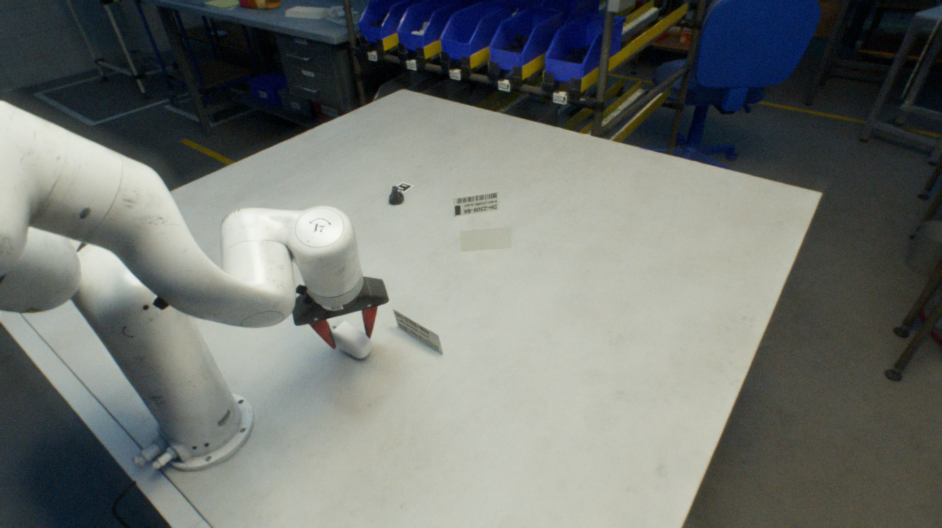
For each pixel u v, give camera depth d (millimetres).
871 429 1618
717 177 1294
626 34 1959
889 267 2229
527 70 1721
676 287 973
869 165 2940
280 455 725
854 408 1680
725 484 1496
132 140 3625
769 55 2236
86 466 1621
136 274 477
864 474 1503
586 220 1164
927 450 1555
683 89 2228
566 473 688
